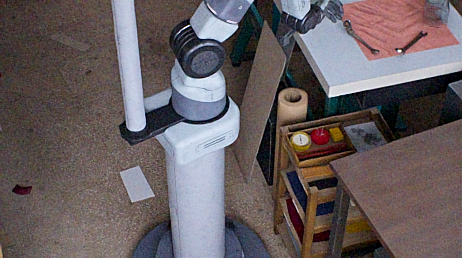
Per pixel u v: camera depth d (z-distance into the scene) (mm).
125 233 2866
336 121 2561
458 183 2009
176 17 3756
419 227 1912
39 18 3763
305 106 2615
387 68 2323
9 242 2832
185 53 1967
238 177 3052
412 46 2393
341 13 2373
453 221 1923
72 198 2981
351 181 2017
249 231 2808
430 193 1987
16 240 2842
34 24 3731
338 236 2234
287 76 2907
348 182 2015
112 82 3436
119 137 3204
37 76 3468
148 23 3725
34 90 3405
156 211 2937
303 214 2485
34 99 3365
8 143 3183
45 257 2790
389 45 2395
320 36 2427
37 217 2917
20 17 3771
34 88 3414
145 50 3586
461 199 1972
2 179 3048
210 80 2057
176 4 3828
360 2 2549
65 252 2806
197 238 2443
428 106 3323
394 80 2323
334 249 2273
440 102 3340
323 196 2352
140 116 2041
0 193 2998
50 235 2859
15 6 3835
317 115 3287
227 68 3496
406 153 2084
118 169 3083
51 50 3593
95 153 3143
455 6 3819
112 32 3680
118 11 1800
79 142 3186
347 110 3100
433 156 2076
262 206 2951
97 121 3269
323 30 2448
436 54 2368
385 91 2357
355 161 2065
